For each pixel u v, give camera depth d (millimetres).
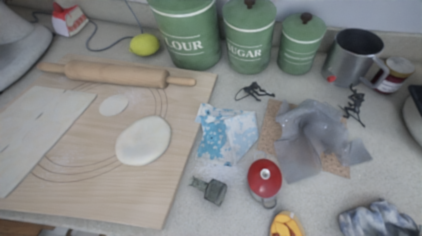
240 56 644
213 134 561
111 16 861
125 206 451
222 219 449
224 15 584
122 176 486
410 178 506
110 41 809
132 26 870
